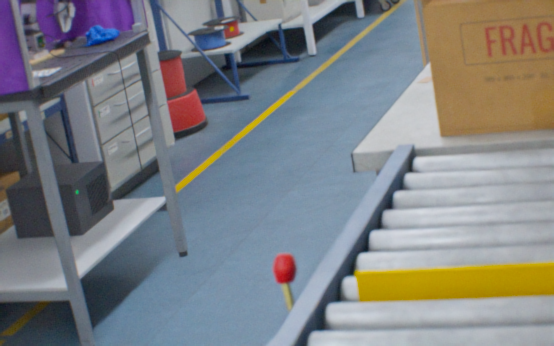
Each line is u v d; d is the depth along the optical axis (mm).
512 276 1374
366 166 1973
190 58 7260
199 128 6108
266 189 4899
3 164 5050
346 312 1407
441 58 1926
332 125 5751
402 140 1991
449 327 1358
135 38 3888
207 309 3734
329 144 5418
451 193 1717
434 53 1927
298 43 8155
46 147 3366
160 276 4102
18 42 3245
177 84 6074
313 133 5663
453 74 1928
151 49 5374
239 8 8070
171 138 5522
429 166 1866
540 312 1320
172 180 4190
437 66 1933
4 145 5015
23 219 4008
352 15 8959
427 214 1658
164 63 6003
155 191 5159
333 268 1497
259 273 3967
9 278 3647
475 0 1876
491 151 1893
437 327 1363
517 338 1263
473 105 1934
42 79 3412
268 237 4309
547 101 1888
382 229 1675
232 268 4058
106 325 3742
